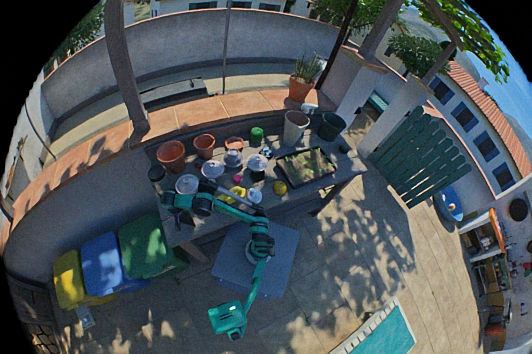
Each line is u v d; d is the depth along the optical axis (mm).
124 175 766
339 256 1777
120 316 1050
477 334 1814
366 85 1000
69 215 647
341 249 1814
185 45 2081
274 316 1413
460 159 1343
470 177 2321
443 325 1734
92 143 584
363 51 816
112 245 842
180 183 710
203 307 1304
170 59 2176
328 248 1783
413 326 1640
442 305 1858
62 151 1336
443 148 1463
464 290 2097
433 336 1635
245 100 921
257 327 1344
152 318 1144
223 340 1235
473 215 2461
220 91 2414
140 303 1159
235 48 2626
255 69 2979
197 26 1839
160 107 907
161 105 905
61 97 1097
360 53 842
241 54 2816
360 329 1279
